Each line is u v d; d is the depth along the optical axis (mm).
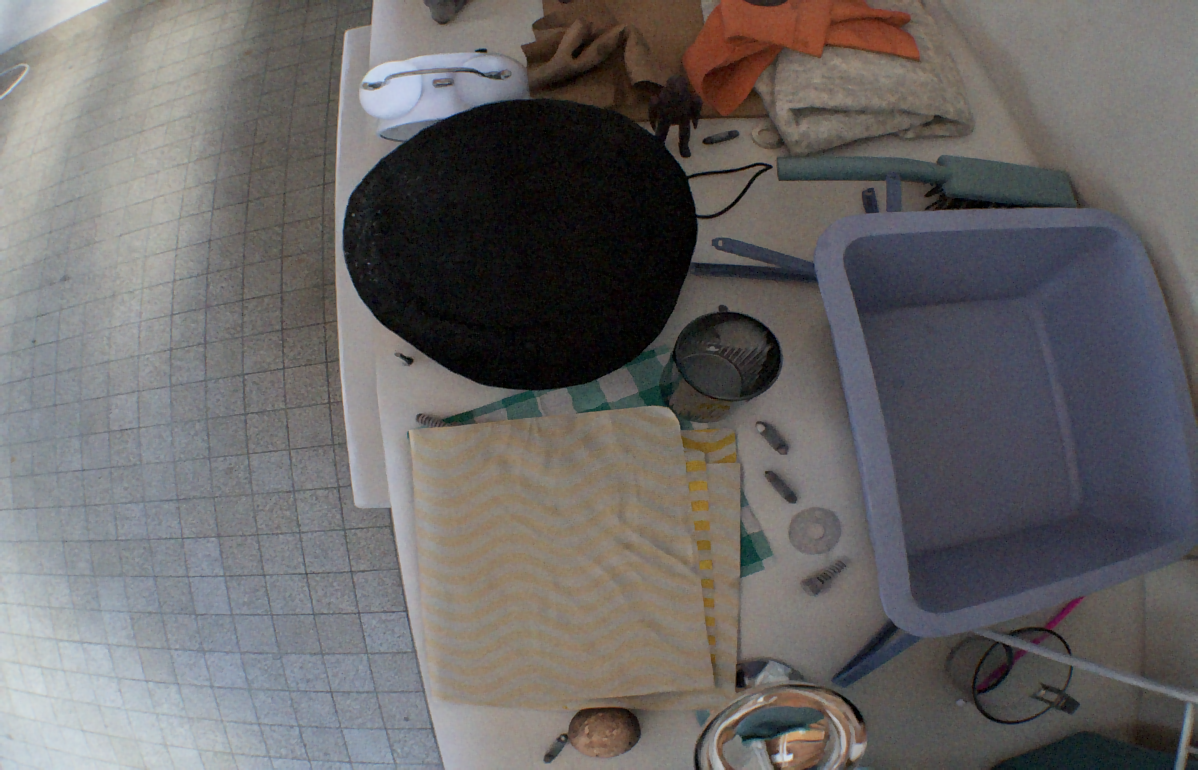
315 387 1436
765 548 461
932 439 466
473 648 452
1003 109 526
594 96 510
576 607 454
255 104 1615
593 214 377
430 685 446
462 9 574
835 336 366
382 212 394
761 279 501
